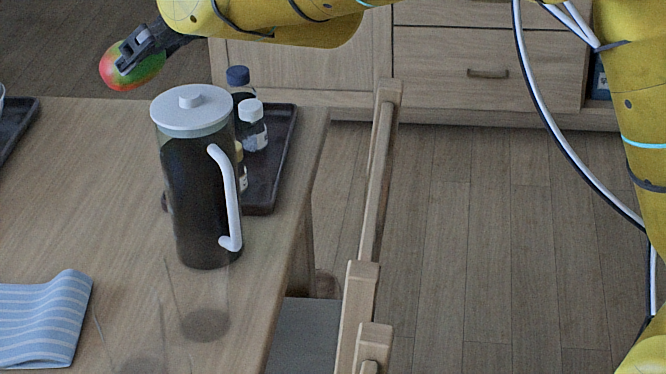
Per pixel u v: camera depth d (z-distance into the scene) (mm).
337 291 2390
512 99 2844
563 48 2732
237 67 1529
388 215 2628
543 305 2324
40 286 1269
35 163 1522
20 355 1159
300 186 1446
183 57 3397
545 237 2529
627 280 2384
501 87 2827
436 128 2968
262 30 987
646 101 764
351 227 2592
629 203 2633
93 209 1419
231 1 920
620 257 2454
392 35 2804
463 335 2253
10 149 1532
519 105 2852
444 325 2282
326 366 1552
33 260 1329
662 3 736
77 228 1383
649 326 840
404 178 2764
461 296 2360
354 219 2620
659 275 2394
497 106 2864
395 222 2603
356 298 1090
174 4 953
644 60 748
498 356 2195
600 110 2850
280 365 1557
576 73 2770
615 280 2386
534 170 2773
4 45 3528
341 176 2783
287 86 2928
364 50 2826
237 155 1377
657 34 735
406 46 2794
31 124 1617
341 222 2611
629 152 811
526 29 2721
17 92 3244
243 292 1262
